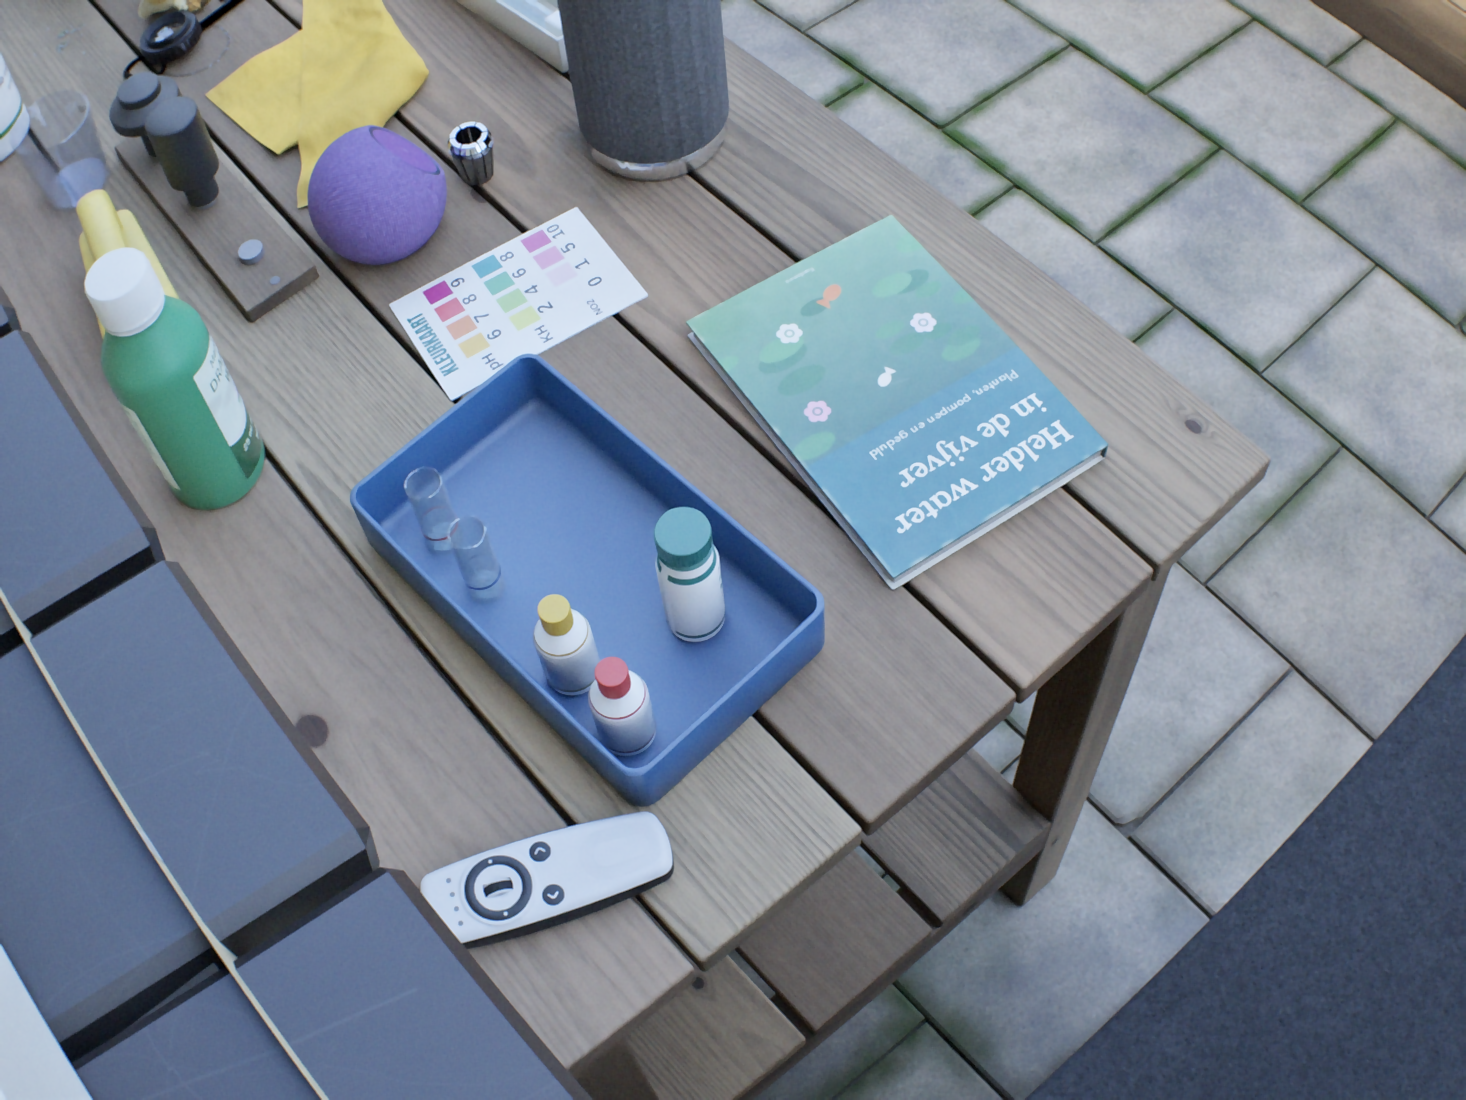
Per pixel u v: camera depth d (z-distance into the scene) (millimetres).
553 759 884
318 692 914
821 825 854
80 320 1087
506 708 903
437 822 867
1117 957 1587
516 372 979
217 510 988
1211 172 2168
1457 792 686
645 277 1066
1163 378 997
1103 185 2161
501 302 1061
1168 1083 627
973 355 995
